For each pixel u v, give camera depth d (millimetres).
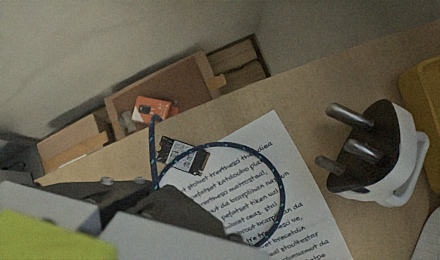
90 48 574
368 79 118
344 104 125
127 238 52
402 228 119
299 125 135
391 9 238
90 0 429
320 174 134
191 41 668
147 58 695
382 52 113
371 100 119
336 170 118
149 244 50
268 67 695
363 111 121
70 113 892
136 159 174
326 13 363
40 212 59
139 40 601
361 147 93
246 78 714
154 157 112
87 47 566
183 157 157
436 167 102
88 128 761
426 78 104
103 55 619
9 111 727
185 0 498
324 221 135
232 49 718
